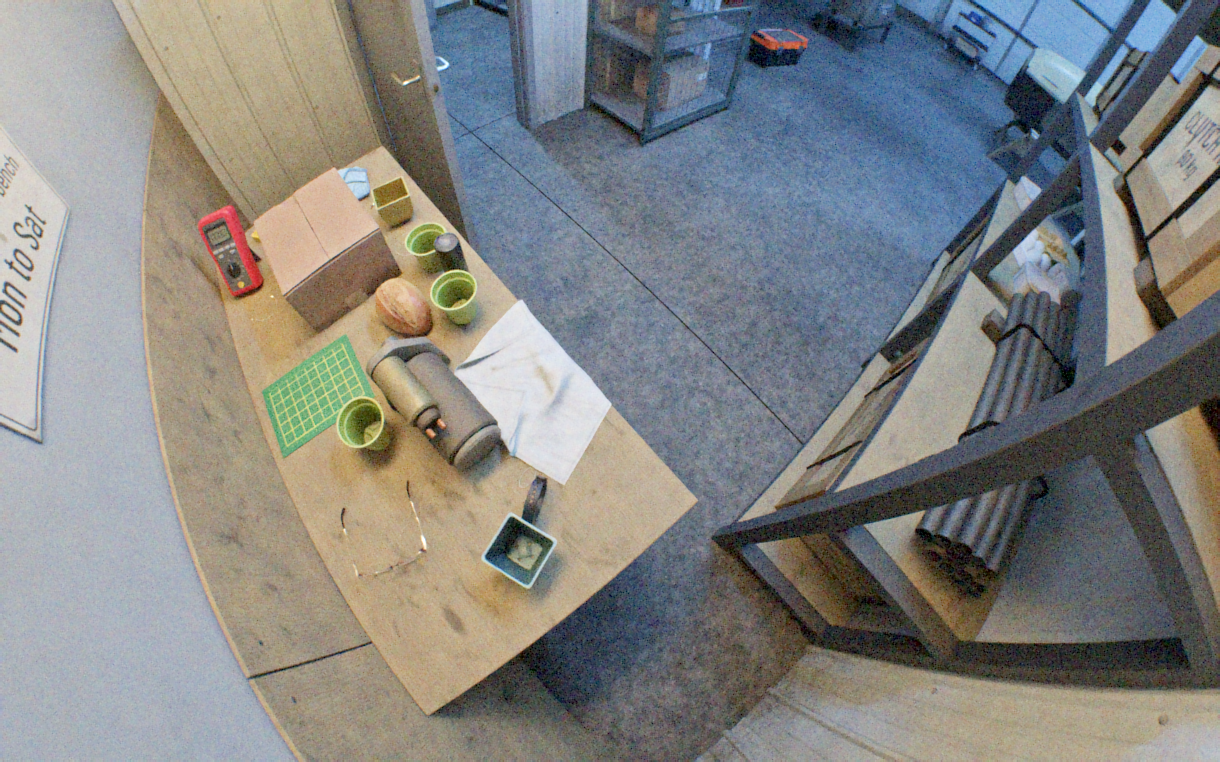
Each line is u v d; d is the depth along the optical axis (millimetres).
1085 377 284
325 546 662
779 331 1943
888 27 3815
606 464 765
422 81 1085
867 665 964
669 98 2279
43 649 96
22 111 202
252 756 219
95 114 436
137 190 593
